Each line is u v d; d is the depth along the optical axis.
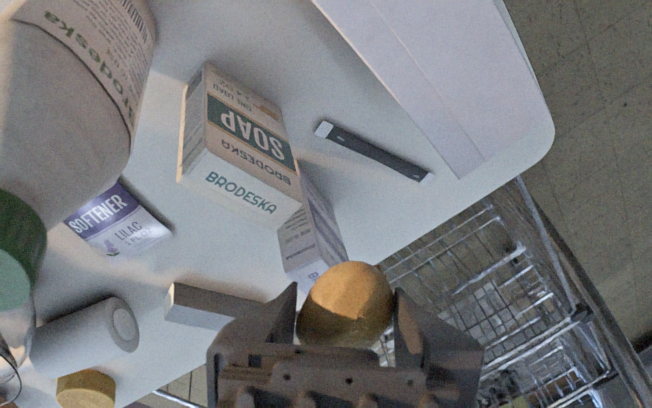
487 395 1.780
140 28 0.221
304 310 0.227
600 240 2.082
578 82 1.431
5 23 0.133
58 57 0.140
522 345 0.986
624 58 1.397
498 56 0.194
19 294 0.109
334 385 0.151
